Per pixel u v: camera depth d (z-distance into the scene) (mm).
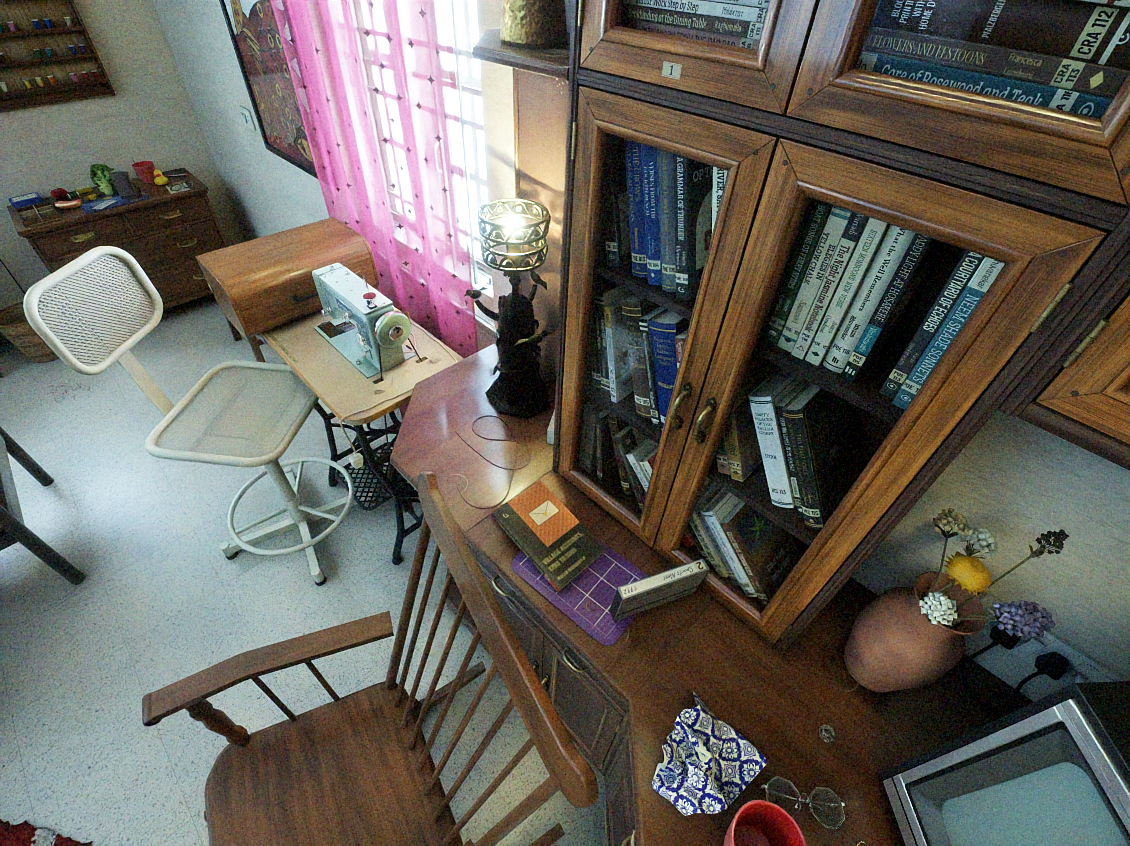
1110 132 359
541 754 706
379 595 1871
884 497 644
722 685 908
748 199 588
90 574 1867
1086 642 789
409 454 1277
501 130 1195
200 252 2987
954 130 426
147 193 2728
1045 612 651
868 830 758
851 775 811
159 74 2752
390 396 1489
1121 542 693
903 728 865
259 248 1678
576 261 846
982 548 745
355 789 1116
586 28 628
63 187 2706
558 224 1197
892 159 468
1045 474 725
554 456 1217
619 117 657
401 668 1688
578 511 1174
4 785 1381
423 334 1722
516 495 1200
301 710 1579
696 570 960
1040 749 528
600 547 1079
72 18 2397
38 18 2316
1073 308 424
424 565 1969
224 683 1013
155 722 982
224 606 1809
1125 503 669
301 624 1778
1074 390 451
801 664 940
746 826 752
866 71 455
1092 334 420
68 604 1779
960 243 463
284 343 1654
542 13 749
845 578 753
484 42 801
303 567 1937
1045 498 739
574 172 757
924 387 548
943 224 465
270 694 1109
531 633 1242
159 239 2802
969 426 528
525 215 1156
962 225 455
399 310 1824
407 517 2126
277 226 2822
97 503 2098
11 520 1576
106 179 2665
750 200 586
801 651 958
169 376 2706
